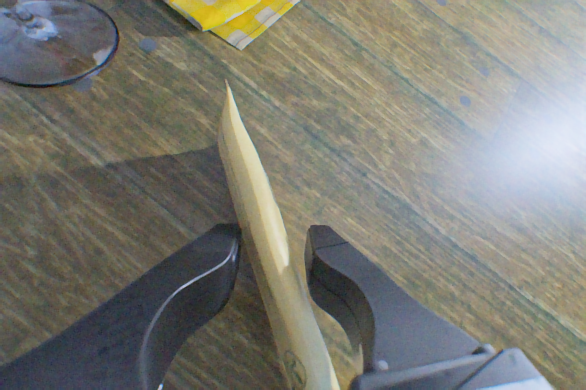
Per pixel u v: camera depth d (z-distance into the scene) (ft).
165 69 0.548
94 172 0.455
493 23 0.859
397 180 0.583
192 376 0.393
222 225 0.320
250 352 0.419
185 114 0.525
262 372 0.414
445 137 0.655
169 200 0.466
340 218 0.525
